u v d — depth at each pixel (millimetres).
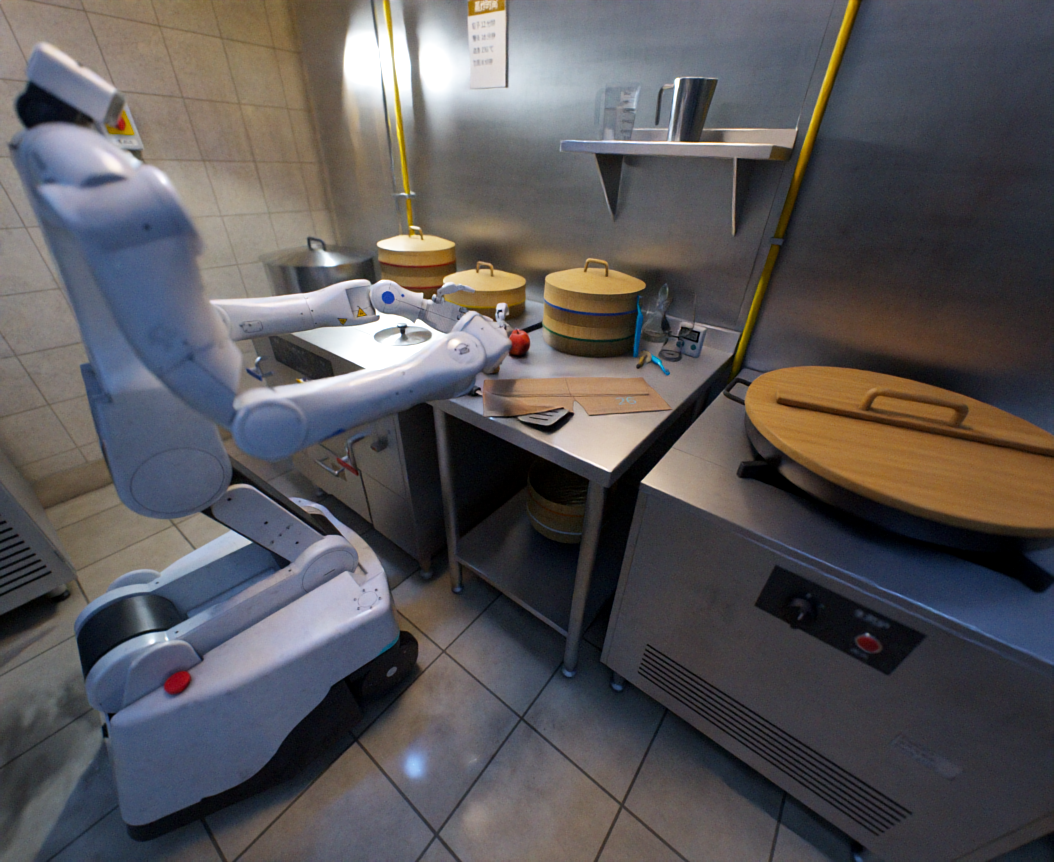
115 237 435
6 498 1143
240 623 926
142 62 1510
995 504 619
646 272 1334
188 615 993
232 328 864
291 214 2052
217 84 1683
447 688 1204
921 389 940
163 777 837
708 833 963
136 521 1687
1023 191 827
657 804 1003
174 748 827
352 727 1059
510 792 1012
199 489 758
